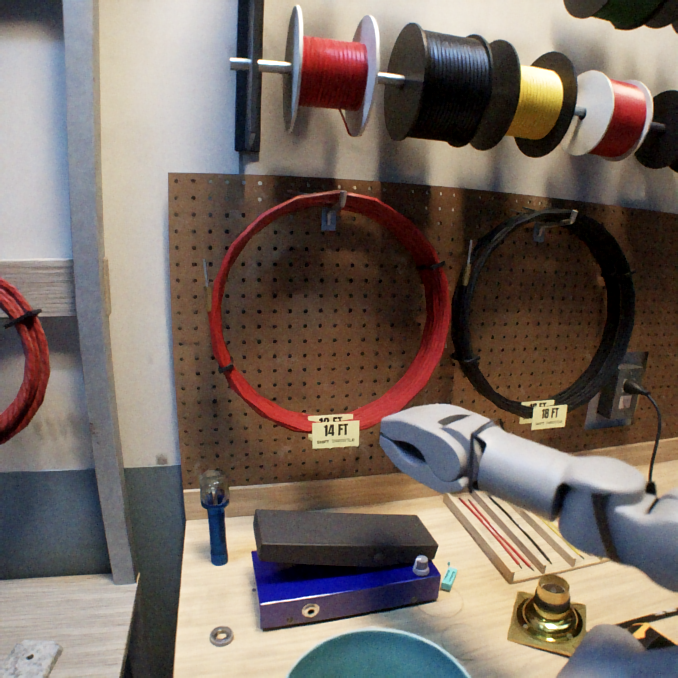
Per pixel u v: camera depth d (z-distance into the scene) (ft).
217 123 2.313
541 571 2.333
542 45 2.600
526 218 2.525
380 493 3.000
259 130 2.348
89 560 2.732
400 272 2.681
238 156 2.381
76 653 2.166
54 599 2.492
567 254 2.918
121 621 2.395
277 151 2.421
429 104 1.985
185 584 2.215
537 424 2.774
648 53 2.775
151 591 2.889
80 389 2.483
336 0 2.282
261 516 2.133
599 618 2.056
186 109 2.258
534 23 2.554
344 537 2.108
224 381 2.598
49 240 2.255
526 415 2.766
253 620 2.026
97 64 2.028
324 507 2.928
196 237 2.369
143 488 2.701
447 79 1.931
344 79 1.931
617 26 2.444
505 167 2.745
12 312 2.024
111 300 2.409
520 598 2.186
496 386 3.122
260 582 2.047
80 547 2.697
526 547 2.467
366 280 2.721
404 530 2.264
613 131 2.269
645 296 3.165
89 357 2.300
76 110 1.998
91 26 1.921
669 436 3.597
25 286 2.194
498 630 2.004
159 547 2.823
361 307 2.679
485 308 2.871
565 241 2.891
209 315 2.228
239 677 1.731
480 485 1.520
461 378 2.956
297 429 2.432
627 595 2.196
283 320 2.591
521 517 2.839
